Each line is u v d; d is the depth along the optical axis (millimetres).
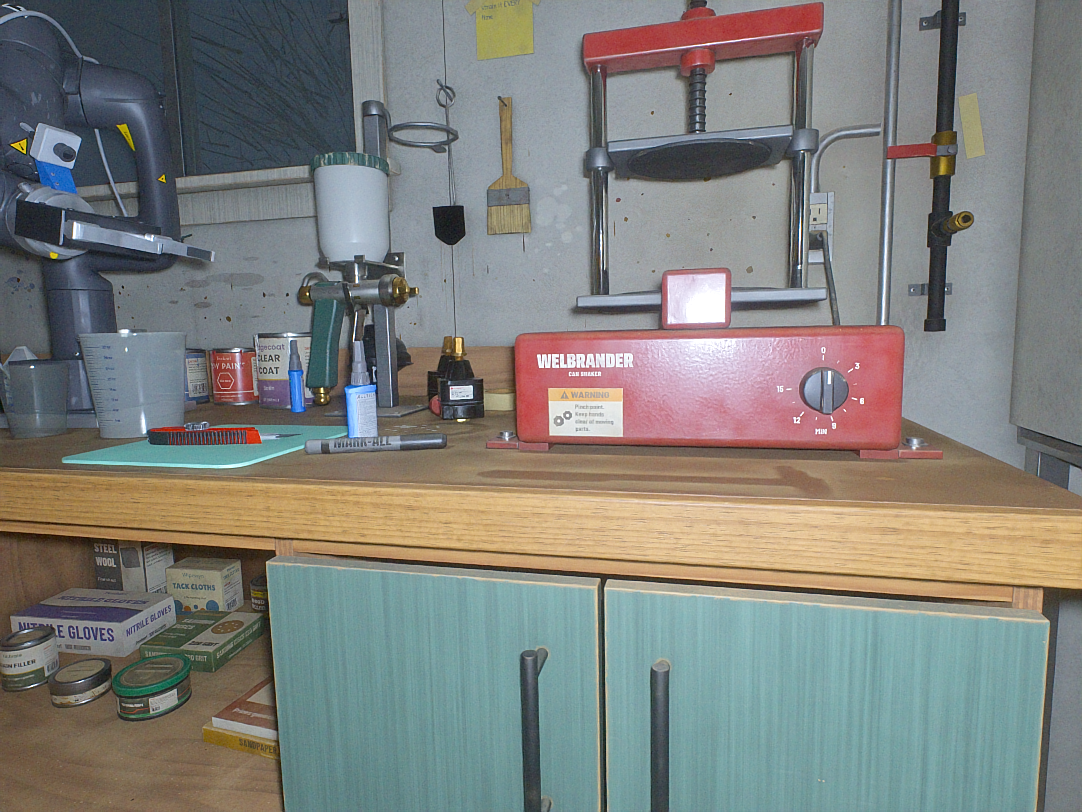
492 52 1075
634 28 656
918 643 430
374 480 507
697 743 475
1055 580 380
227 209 1218
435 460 580
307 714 557
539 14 1050
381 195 846
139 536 603
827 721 451
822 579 458
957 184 937
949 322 961
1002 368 951
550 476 507
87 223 612
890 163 924
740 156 654
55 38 748
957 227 843
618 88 1034
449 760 528
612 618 480
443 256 1139
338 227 823
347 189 816
